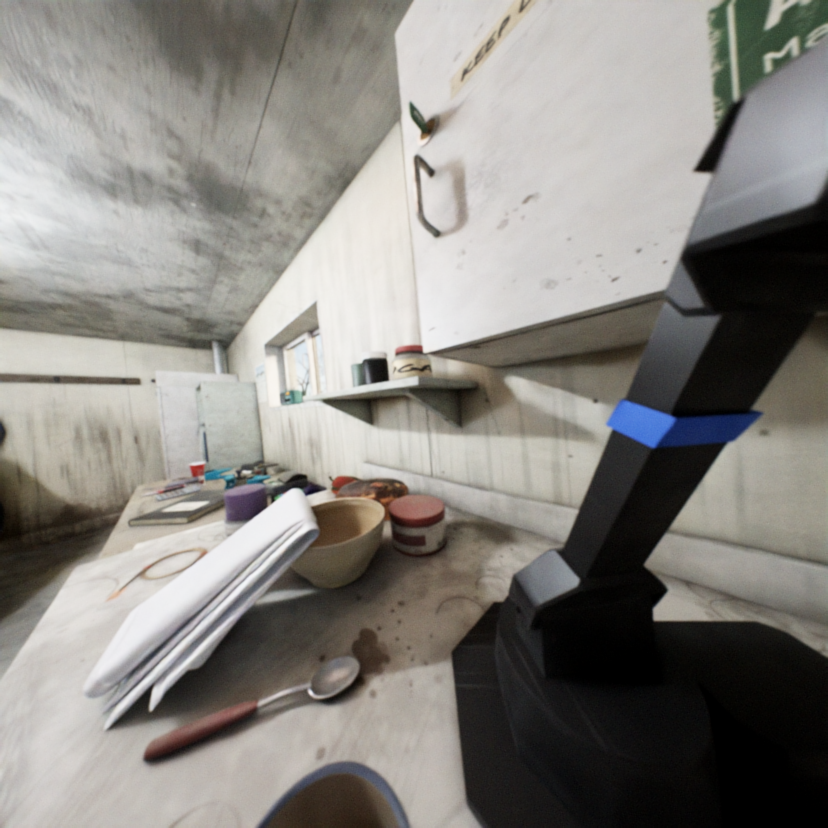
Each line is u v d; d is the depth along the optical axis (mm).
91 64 496
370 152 694
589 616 162
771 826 130
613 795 122
